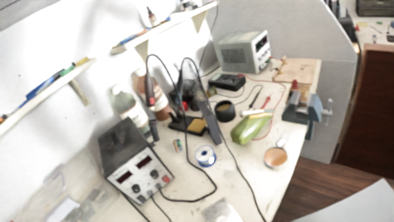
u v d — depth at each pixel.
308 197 0.835
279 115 0.477
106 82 0.558
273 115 0.487
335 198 0.754
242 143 0.422
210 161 0.432
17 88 0.358
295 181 0.947
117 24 0.544
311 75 0.547
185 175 0.437
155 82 0.647
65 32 0.428
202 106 0.456
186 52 0.811
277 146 0.379
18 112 0.279
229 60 0.760
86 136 0.534
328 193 0.795
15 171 0.371
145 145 0.355
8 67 0.331
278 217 0.826
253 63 0.675
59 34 0.416
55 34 0.408
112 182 0.331
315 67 0.574
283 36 0.665
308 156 1.012
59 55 0.430
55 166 0.464
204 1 0.792
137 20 0.596
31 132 0.402
